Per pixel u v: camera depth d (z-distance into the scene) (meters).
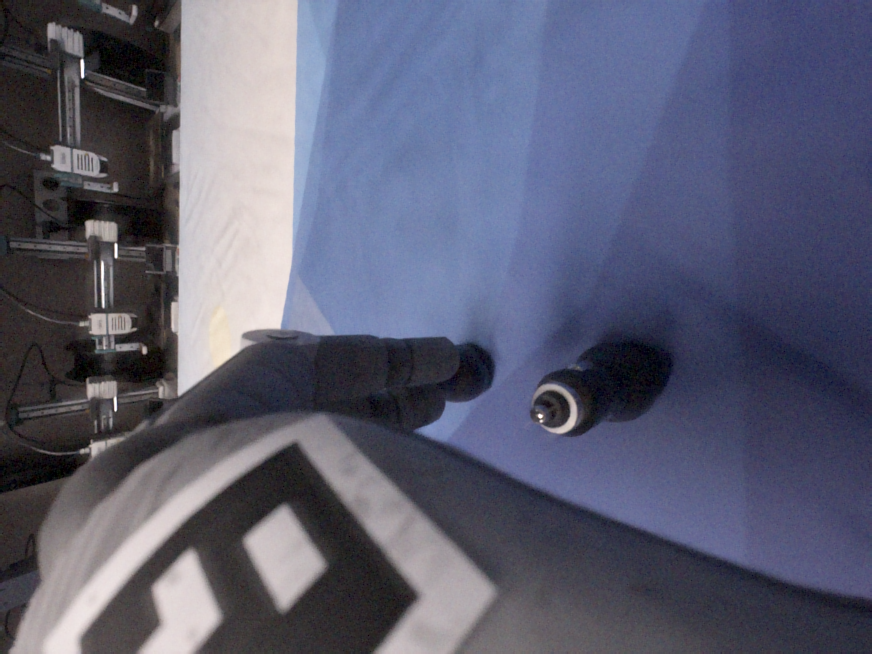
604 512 0.165
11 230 1.150
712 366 0.136
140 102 1.015
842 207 0.113
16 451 1.241
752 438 0.129
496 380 0.202
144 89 1.015
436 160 0.228
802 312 0.120
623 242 0.156
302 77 0.339
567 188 0.172
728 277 0.132
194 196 0.586
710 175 0.135
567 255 0.173
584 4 0.164
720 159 0.133
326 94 0.312
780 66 0.122
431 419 0.123
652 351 0.150
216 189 0.512
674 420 0.145
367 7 0.270
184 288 0.644
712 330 0.136
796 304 0.121
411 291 0.247
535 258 0.184
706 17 0.135
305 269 0.345
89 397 1.003
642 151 0.150
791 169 0.121
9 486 1.192
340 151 0.300
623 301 0.157
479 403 0.211
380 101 0.263
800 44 0.118
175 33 1.111
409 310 0.249
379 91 0.264
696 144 0.138
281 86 0.368
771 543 0.127
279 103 0.372
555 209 0.176
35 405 0.972
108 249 0.997
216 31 0.494
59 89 0.885
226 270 0.494
